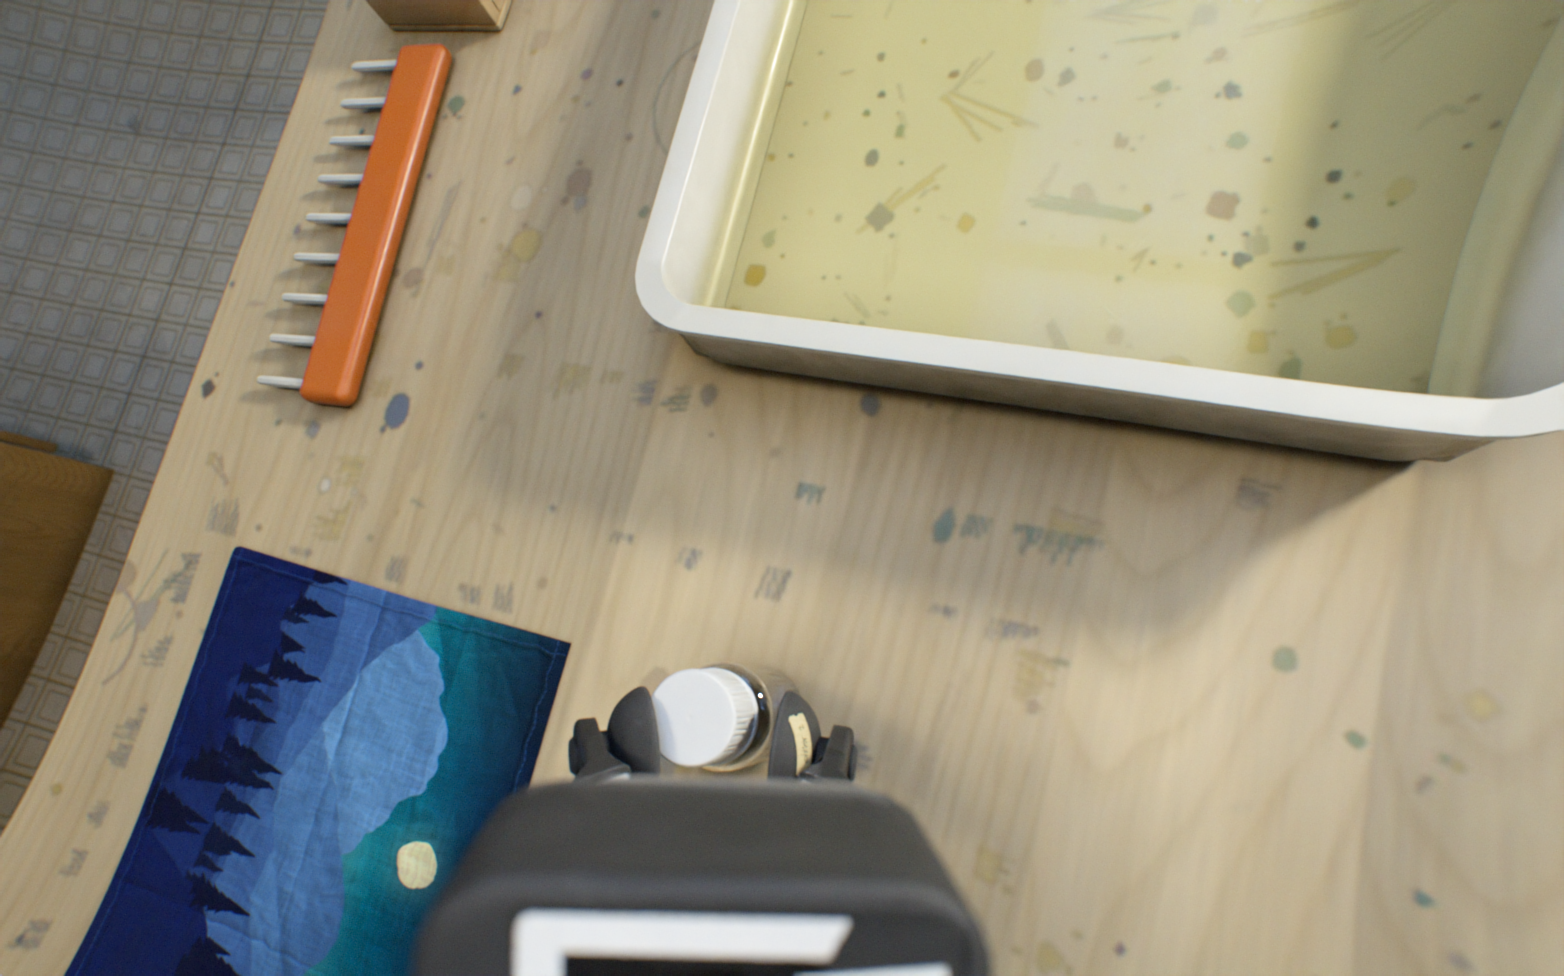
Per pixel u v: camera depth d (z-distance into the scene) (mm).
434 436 424
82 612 1493
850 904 73
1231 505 314
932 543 343
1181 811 298
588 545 387
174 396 1543
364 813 389
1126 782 305
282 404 458
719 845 80
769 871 75
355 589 417
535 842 79
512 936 73
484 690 385
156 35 1764
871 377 349
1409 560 295
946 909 74
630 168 425
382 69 481
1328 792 287
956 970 74
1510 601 285
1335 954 278
